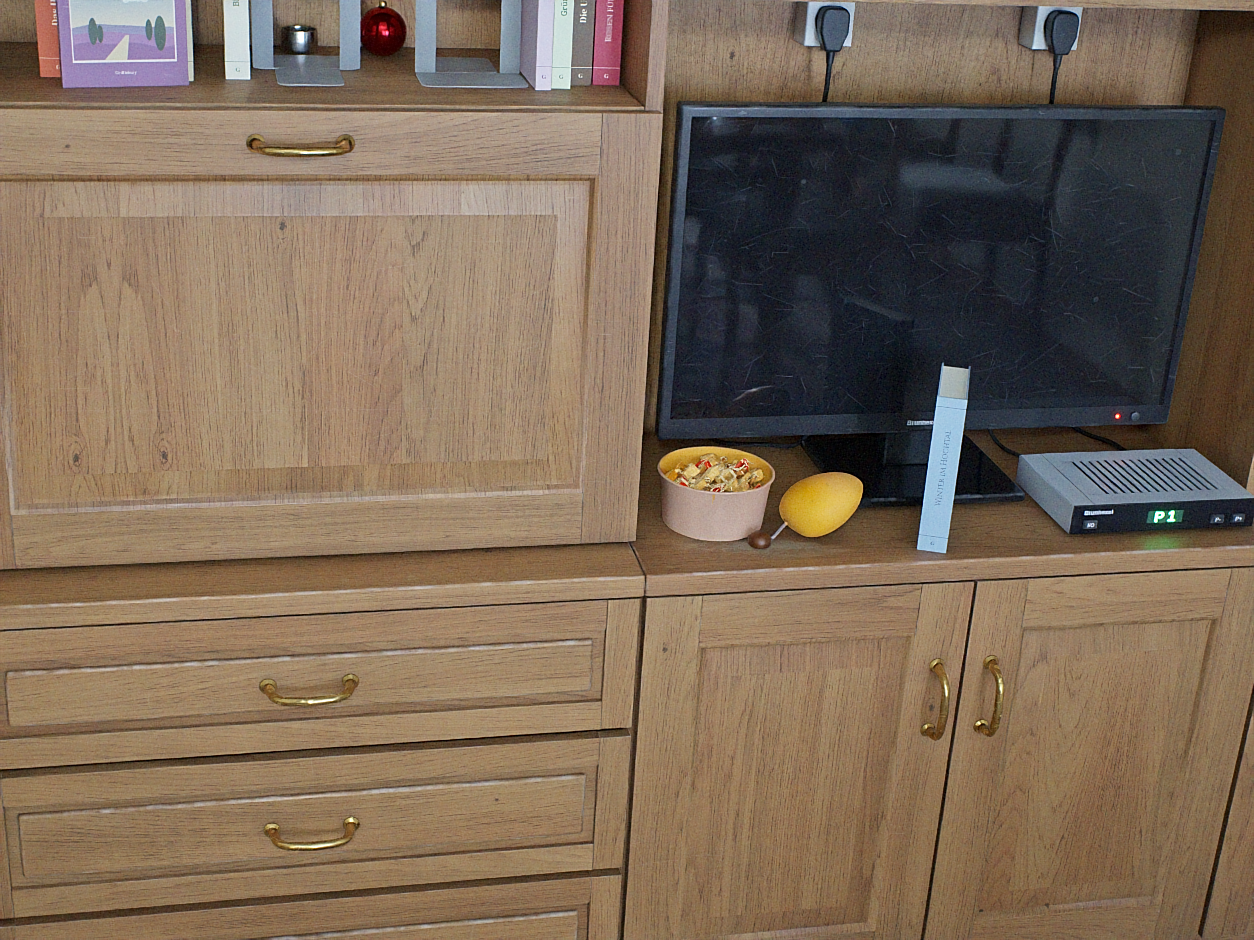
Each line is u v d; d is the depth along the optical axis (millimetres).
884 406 2410
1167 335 2458
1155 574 2334
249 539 2135
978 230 2335
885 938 2486
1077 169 2329
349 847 2245
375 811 2231
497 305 2084
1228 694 2439
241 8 2033
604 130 2025
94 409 2033
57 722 2092
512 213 2044
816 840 2394
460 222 2035
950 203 2311
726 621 2226
